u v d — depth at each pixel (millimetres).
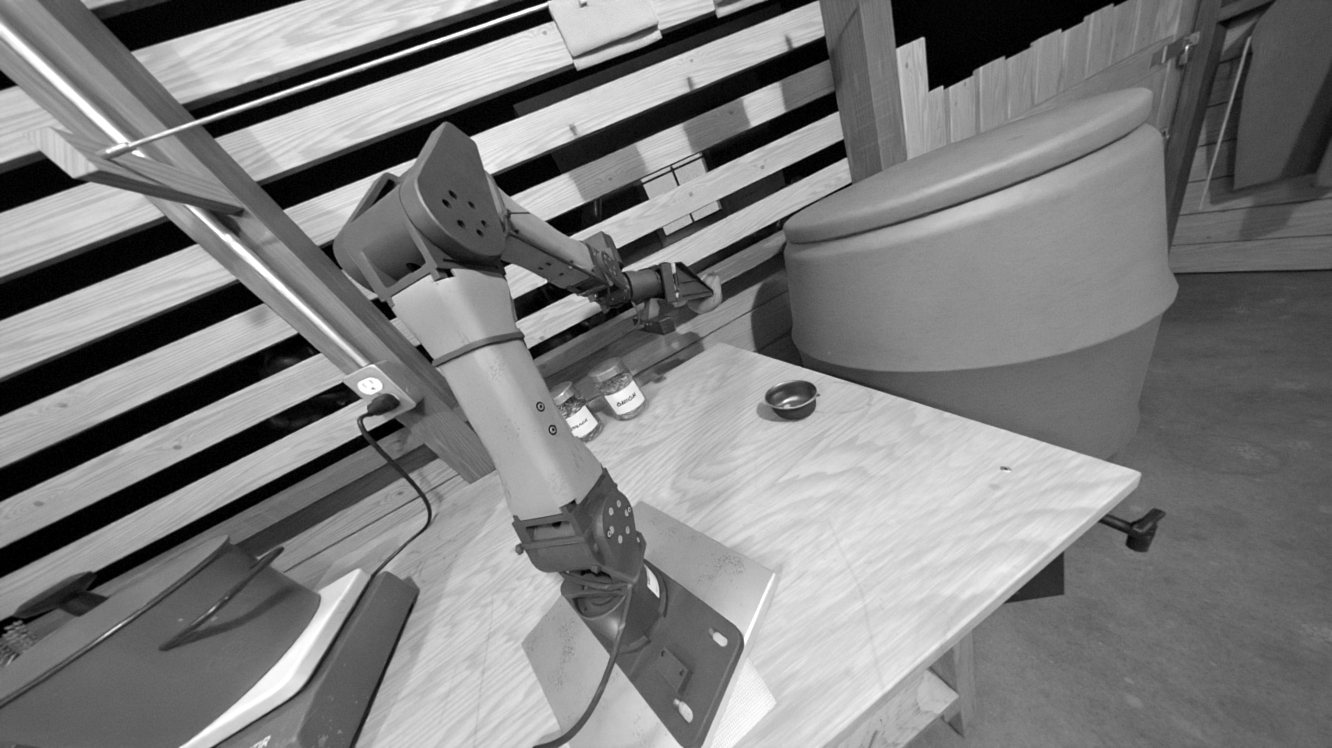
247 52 460
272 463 620
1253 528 675
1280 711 506
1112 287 355
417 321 196
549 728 241
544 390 228
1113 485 224
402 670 341
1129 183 324
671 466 445
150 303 503
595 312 738
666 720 199
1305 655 536
